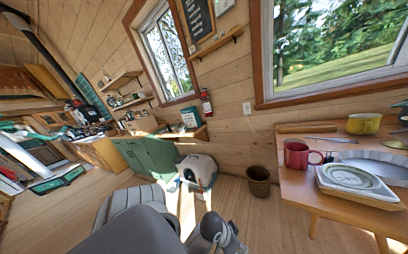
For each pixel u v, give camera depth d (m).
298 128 0.709
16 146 2.315
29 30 2.097
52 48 2.372
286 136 0.716
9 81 2.781
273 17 0.768
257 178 1.259
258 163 1.211
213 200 1.230
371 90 0.648
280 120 0.917
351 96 0.685
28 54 2.916
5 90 2.737
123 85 1.817
